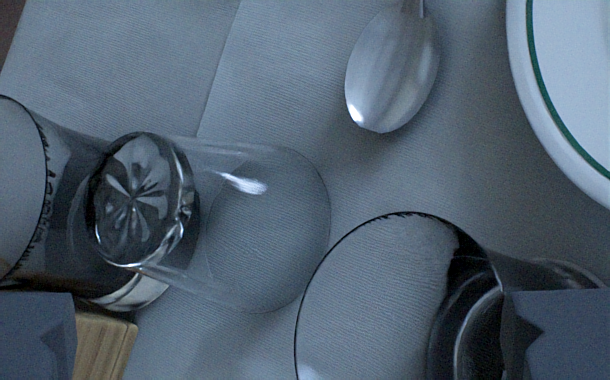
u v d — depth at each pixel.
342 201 0.738
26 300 0.118
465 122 0.704
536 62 0.668
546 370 0.110
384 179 0.725
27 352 0.112
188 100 0.808
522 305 0.117
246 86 0.786
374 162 0.730
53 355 0.112
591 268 0.654
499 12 0.703
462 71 0.710
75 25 0.869
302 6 0.773
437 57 0.712
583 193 0.662
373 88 0.730
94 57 0.856
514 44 0.674
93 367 0.784
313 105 0.758
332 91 0.753
